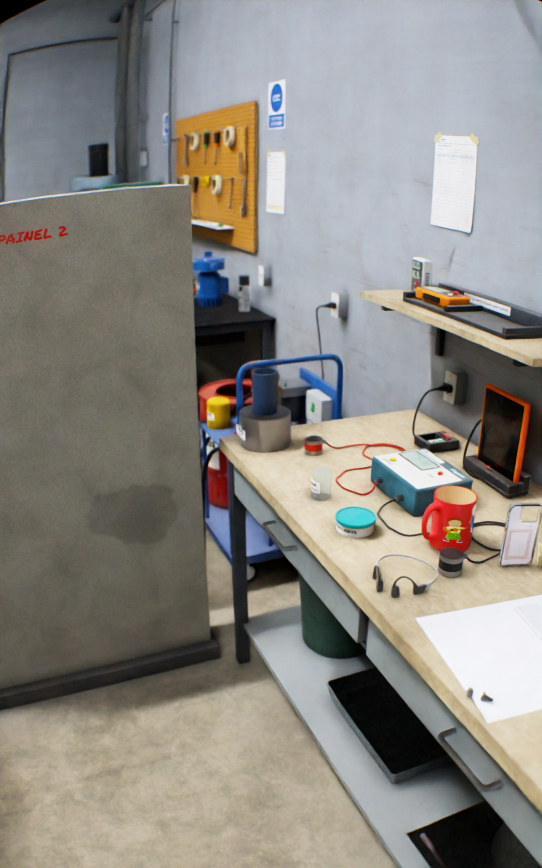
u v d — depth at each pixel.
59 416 1.923
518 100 1.529
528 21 1.320
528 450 1.888
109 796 1.961
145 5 4.494
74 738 2.160
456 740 1.210
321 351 2.739
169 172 4.417
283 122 2.796
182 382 2.029
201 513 2.265
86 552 2.159
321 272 2.804
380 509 1.709
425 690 1.285
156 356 1.959
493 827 1.661
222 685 2.406
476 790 1.776
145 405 2.016
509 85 1.534
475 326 1.658
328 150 2.512
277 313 3.312
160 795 1.975
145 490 2.145
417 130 1.973
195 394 2.064
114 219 1.721
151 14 4.366
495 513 1.711
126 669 2.385
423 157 1.989
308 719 2.020
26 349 1.793
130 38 4.417
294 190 2.861
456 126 1.799
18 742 2.127
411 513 1.686
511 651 1.245
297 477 1.873
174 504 2.209
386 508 1.725
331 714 2.039
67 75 5.307
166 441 2.097
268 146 2.999
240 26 2.950
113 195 1.687
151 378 1.984
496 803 1.119
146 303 1.872
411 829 1.671
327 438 2.114
